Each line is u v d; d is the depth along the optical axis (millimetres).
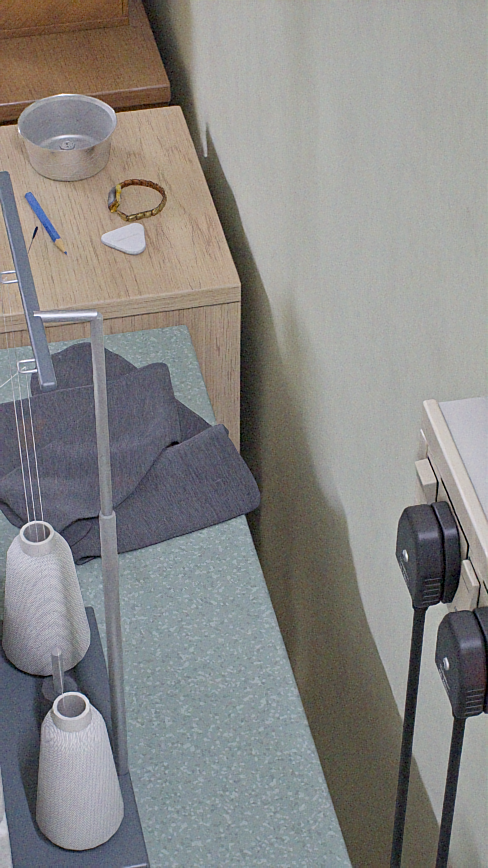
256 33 1546
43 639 1293
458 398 1128
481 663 951
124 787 1261
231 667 1368
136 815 1246
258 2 1522
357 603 1477
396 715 1401
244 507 1474
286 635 1799
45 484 1475
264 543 1845
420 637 1063
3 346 1644
